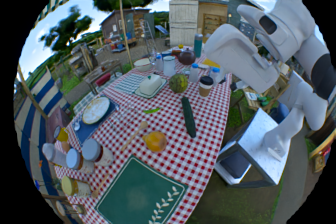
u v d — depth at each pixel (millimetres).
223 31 110
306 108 127
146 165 267
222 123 379
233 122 1193
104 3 6612
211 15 3631
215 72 494
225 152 510
